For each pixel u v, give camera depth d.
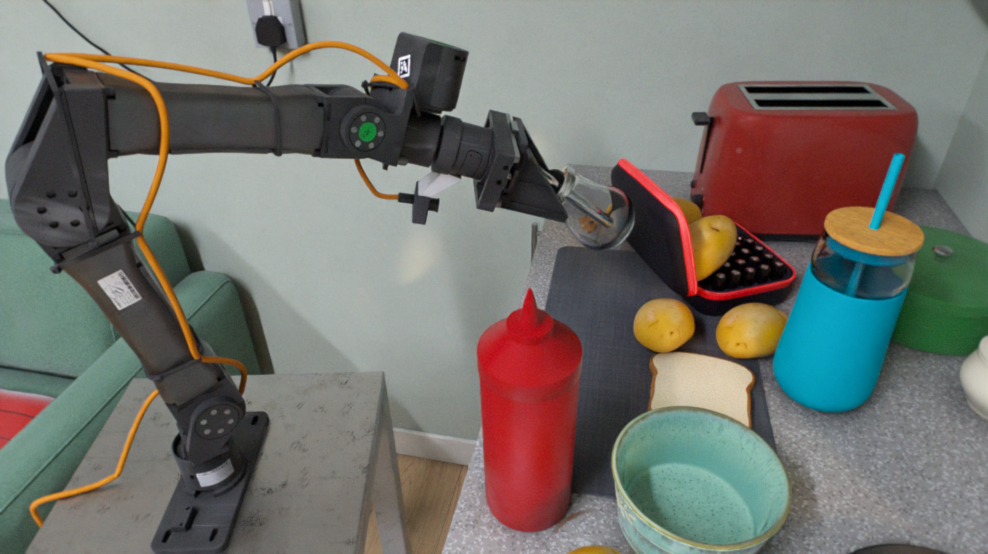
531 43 1.114
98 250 0.515
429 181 0.707
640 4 1.040
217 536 0.658
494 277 1.406
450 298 1.468
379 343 1.600
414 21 1.140
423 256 1.420
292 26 1.156
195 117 0.519
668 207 0.714
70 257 0.508
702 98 1.097
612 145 1.180
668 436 0.588
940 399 0.682
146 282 0.562
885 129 0.845
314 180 1.377
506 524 0.570
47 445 1.083
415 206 0.712
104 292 0.539
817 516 0.572
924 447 0.631
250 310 1.643
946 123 1.031
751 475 0.557
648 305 0.743
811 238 0.937
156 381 0.599
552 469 0.521
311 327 1.625
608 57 1.097
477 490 0.606
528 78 1.148
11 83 1.424
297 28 1.167
